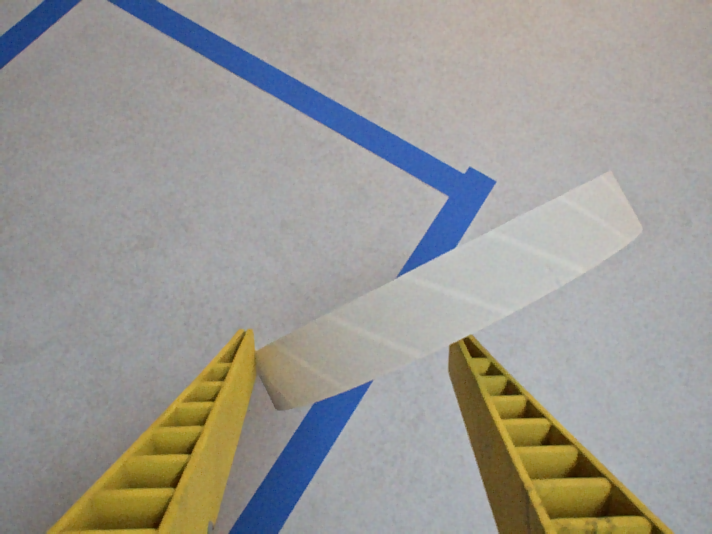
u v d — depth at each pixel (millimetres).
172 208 439
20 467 359
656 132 504
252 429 378
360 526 360
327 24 526
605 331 425
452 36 531
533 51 532
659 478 385
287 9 530
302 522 358
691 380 414
